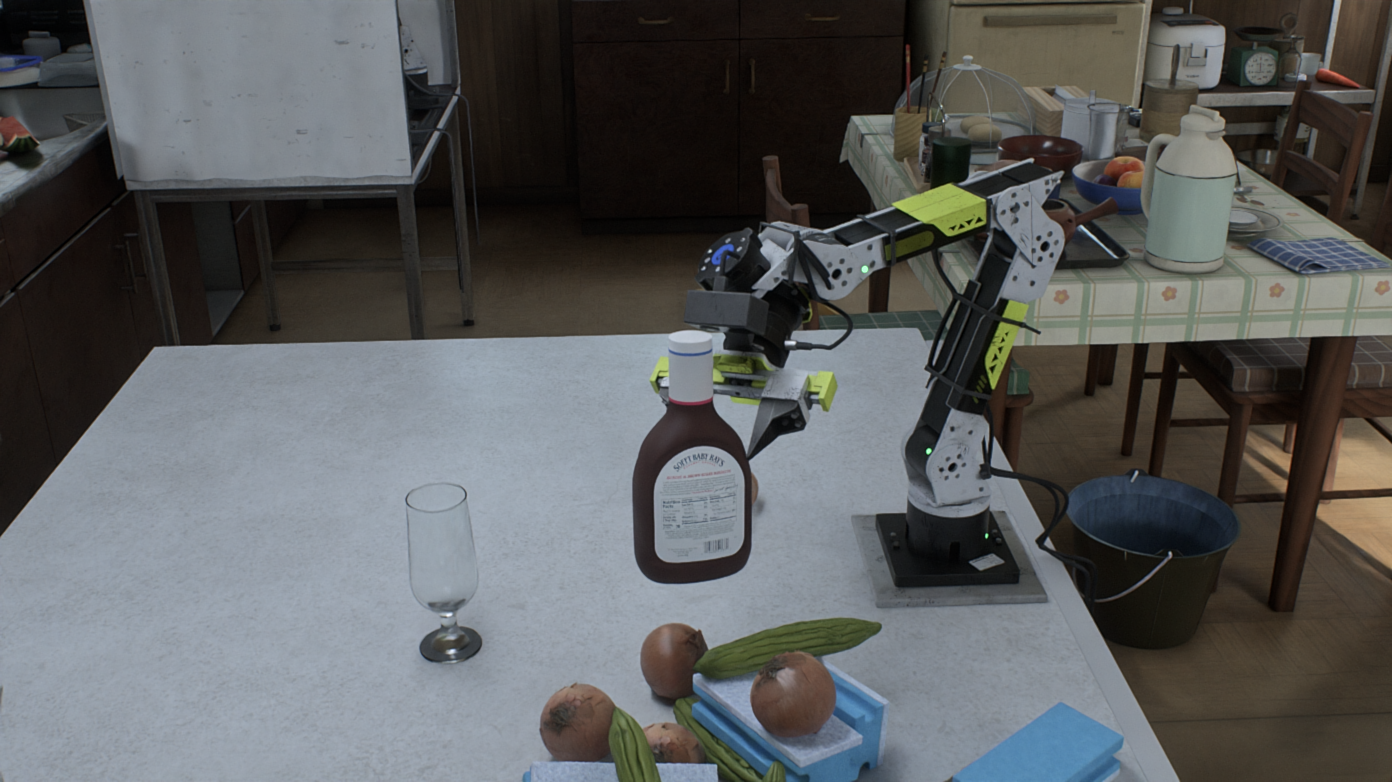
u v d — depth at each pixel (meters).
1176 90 3.172
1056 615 1.519
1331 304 2.431
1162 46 4.852
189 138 3.047
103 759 1.319
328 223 5.199
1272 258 2.489
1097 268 2.468
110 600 1.570
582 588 1.581
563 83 5.209
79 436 2.977
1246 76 4.938
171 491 1.804
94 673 1.444
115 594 1.581
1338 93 4.873
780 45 4.733
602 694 1.294
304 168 3.102
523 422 1.979
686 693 1.367
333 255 4.860
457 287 4.549
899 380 2.097
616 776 1.153
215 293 4.250
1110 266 2.467
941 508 1.551
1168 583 2.567
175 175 3.093
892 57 4.768
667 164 4.888
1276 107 5.383
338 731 1.352
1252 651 2.655
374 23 2.963
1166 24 4.856
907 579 1.551
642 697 1.396
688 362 1.246
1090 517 2.798
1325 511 3.141
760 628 1.504
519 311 4.344
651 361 2.174
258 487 1.811
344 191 3.147
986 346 1.485
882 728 1.279
